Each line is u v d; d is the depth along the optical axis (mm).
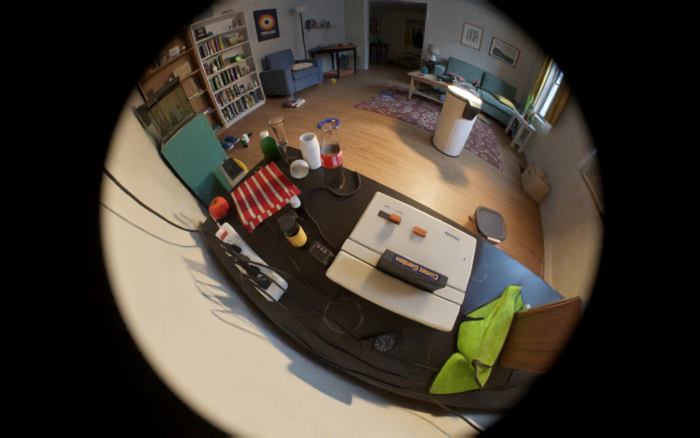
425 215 322
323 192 429
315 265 334
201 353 80
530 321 156
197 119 548
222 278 325
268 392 97
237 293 328
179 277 156
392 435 74
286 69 1604
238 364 112
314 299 297
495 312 238
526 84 1223
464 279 250
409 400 201
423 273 218
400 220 318
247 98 1838
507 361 144
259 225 383
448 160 1263
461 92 822
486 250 331
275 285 279
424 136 1442
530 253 775
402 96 2041
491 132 1686
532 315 159
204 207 890
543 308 138
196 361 64
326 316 275
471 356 187
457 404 134
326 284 313
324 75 2749
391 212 327
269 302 289
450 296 237
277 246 355
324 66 2882
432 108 1861
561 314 82
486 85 1793
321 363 267
